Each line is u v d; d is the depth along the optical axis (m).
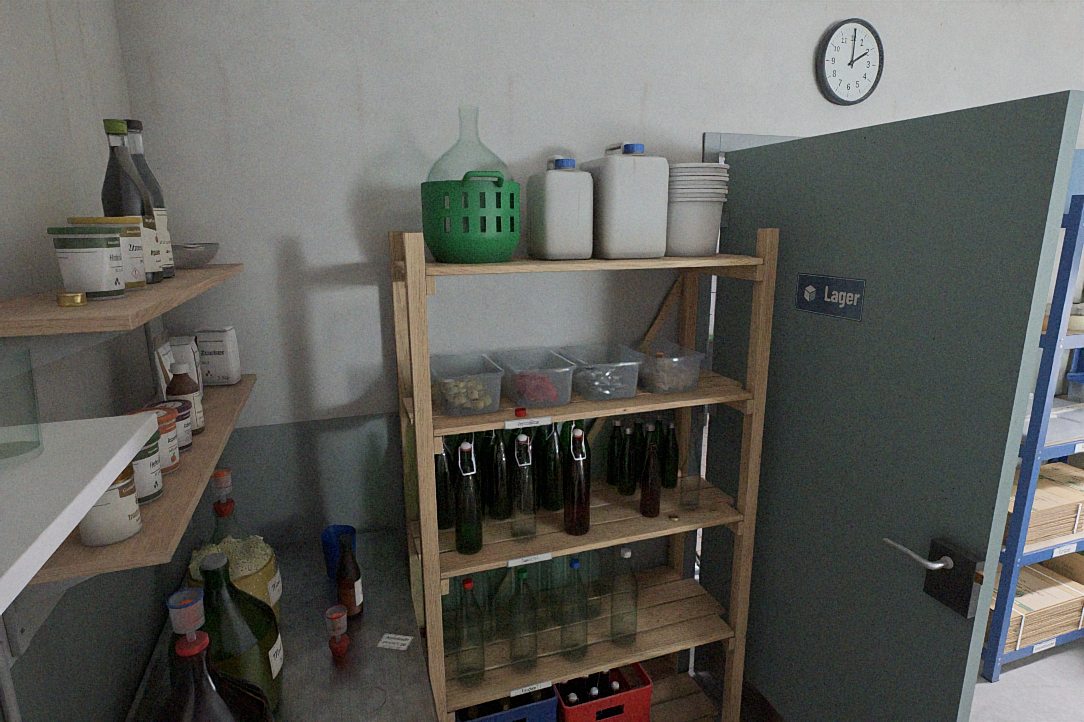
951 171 1.277
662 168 1.590
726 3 1.918
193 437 1.147
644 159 1.574
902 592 1.475
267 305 1.666
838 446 1.631
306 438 1.777
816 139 1.620
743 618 1.911
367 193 1.689
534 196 1.618
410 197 1.729
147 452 0.864
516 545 1.663
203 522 1.732
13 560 0.365
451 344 1.861
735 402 1.787
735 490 2.086
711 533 2.248
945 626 1.373
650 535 1.727
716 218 1.709
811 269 1.673
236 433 1.710
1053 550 2.345
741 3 1.935
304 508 1.819
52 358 0.741
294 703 1.196
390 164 1.692
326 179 1.647
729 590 2.167
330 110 1.615
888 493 1.491
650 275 2.036
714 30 1.924
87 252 0.788
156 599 1.367
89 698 1.001
